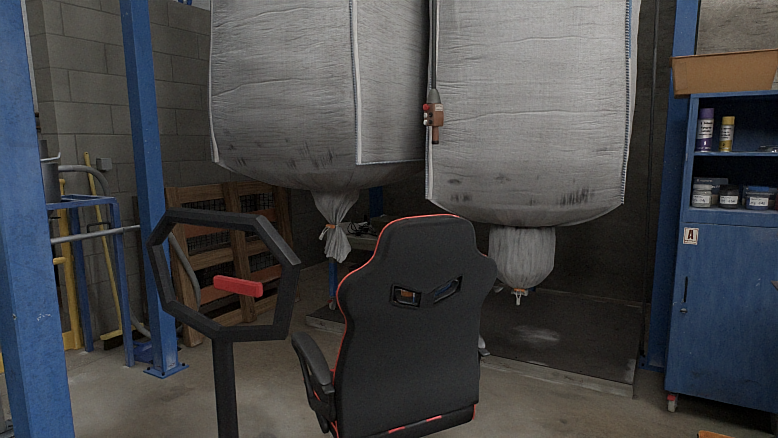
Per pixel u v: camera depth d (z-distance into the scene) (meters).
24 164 0.931
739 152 2.126
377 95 2.308
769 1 2.369
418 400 1.575
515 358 2.833
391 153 2.493
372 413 1.506
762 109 2.393
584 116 2.158
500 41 2.197
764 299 2.122
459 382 1.645
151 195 2.676
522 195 2.356
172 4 3.633
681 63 2.168
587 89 2.137
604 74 2.126
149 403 2.520
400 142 2.540
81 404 2.515
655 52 2.539
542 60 2.151
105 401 2.543
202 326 0.806
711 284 2.212
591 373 2.644
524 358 2.832
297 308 3.953
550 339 3.101
